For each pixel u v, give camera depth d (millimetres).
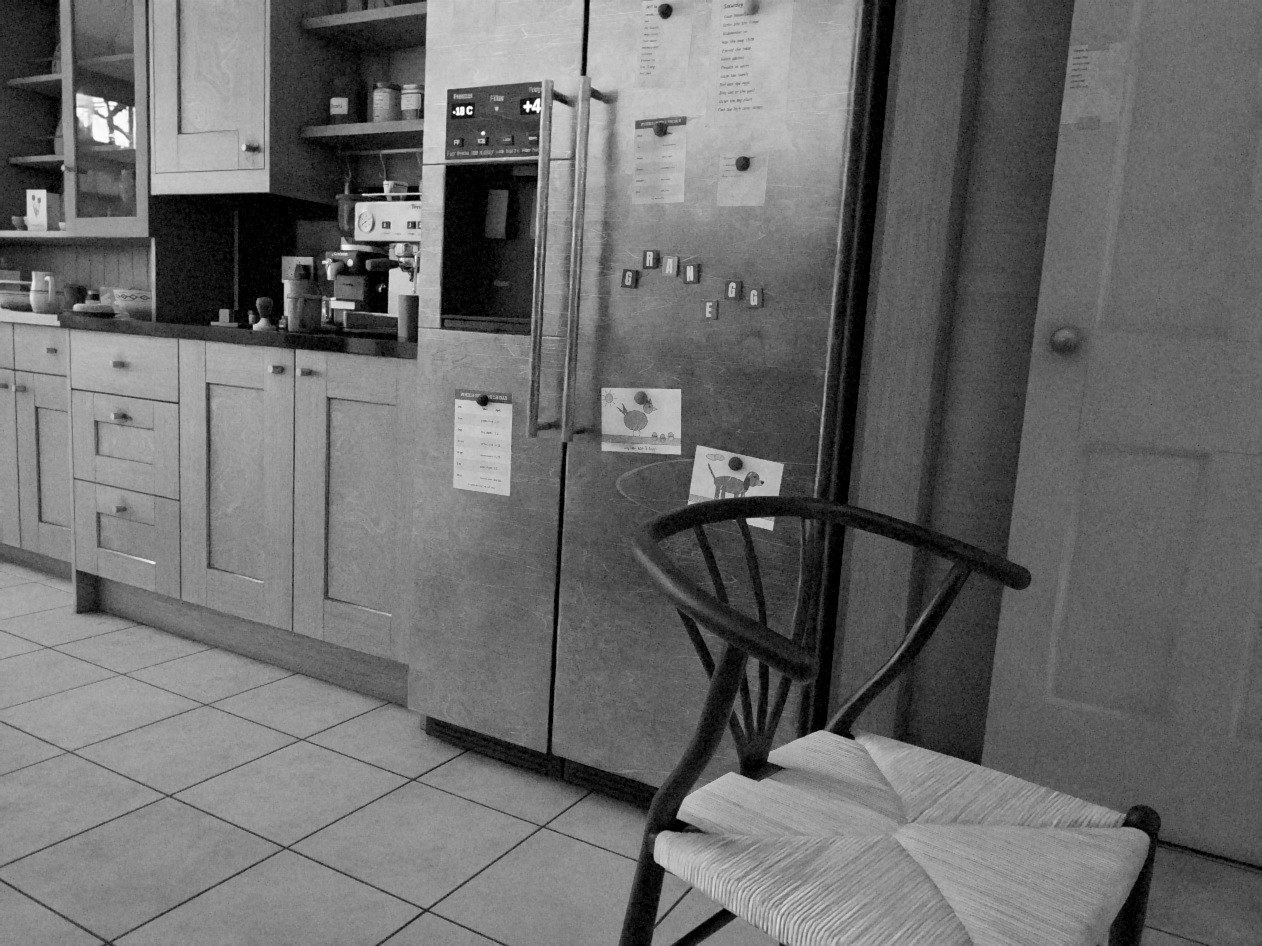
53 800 1858
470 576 2042
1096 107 1884
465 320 1983
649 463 1802
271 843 1757
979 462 2213
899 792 1145
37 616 2921
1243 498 1831
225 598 2612
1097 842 1051
